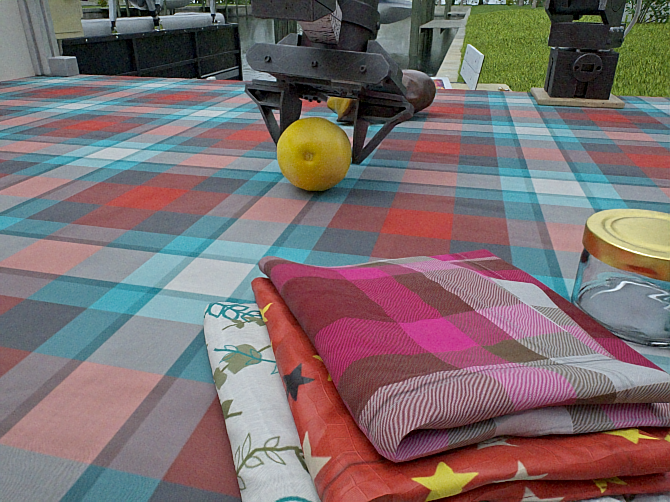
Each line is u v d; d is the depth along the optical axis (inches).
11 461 6.90
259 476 6.04
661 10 436.77
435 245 13.05
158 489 6.52
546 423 6.28
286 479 6.01
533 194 16.52
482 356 7.28
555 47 31.63
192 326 9.78
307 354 7.57
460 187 17.12
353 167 19.14
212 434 7.35
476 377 6.20
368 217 14.72
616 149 21.59
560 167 19.22
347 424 6.37
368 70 14.42
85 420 7.58
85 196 16.22
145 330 9.65
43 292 10.89
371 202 15.82
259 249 12.81
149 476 6.69
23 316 10.07
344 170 15.87
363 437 6.21
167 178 17.89
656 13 447.30
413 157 20.39
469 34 484.28
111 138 23.03
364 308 8.09
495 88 162.61
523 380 6.15
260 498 5.78
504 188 17.04
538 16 639.51
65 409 7.78
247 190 16.78
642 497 6.30
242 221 14.43
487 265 11.36
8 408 7.80
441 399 5.79
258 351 8.39
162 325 9.80
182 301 10.59
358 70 14.50
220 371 7.94
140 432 7.37
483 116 27.69
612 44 29.44
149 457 6.97
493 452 5.80
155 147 21.65
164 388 8.21
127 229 13.90
